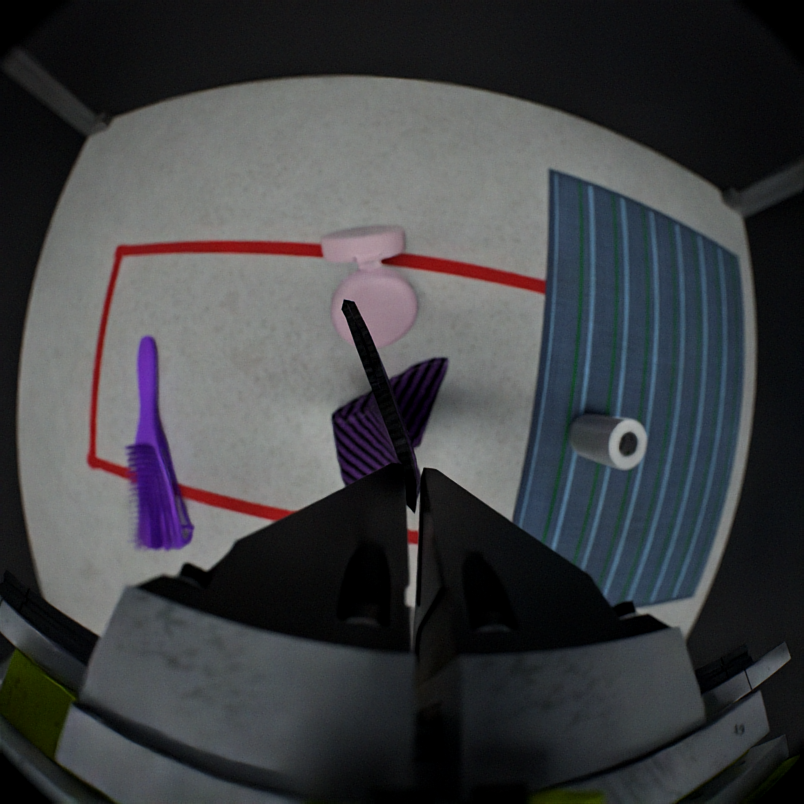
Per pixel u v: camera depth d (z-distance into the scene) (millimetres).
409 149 318
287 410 326
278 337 324
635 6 114
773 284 284
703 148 263
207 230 318
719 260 323
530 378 328
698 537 334
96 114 278
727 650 253
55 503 325
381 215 321
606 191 318
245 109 312
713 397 328
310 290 322
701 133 240
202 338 322
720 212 324
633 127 295
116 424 323
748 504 314
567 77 255
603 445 260
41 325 316
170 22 162
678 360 326
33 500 324
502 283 325
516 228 323
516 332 326
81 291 317
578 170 321
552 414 325
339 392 326
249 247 320
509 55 246
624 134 316
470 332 326
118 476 325
